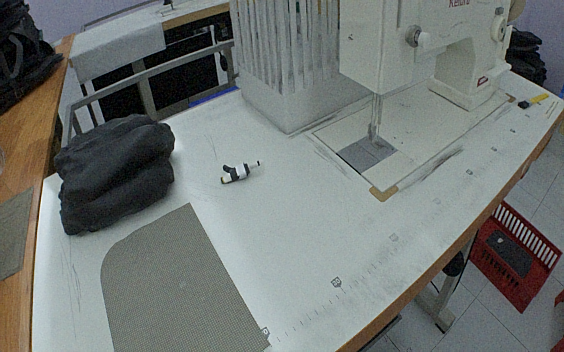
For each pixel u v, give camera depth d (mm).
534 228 1124
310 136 570
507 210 1385
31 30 957
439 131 549
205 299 348
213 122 637
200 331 319
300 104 563
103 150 439
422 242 380
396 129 563
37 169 586
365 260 372
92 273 384
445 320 1001
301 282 359
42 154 630
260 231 420
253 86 629
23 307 341
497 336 960
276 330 319
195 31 2455
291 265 377
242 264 384
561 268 1089
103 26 1603
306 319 325
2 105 874
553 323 929
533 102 604
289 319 327
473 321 1024
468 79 569
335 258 379
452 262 694
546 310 976
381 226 407
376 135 554
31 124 766
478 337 976
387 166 490
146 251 404
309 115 587
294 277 365
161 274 376
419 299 1093
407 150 516
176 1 1769
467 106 585
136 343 309
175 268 380
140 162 452
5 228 455
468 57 551
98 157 425
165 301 348
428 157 498
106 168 417
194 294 354
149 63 1981
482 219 422
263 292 354
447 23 434
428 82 659
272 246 401
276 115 584
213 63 2244
